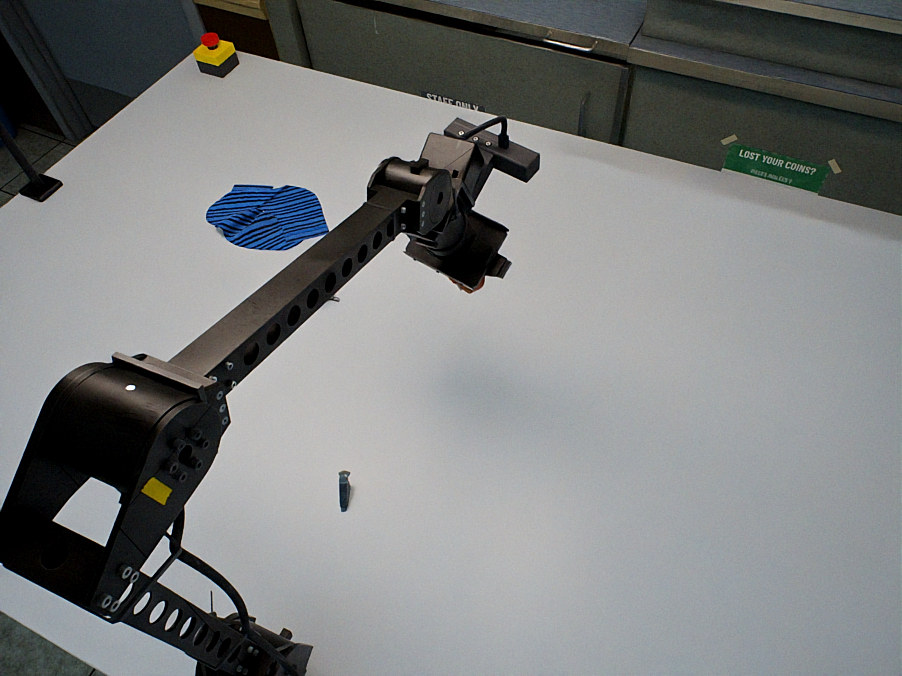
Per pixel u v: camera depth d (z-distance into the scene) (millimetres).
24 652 1668
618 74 1565
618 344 1131
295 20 1866
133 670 867
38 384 1136
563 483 990
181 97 1606
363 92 1586
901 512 943
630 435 1031
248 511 987
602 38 1489
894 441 1006
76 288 1261
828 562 908
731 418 1041
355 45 1854
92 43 2465
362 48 1850
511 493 985
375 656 864
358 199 1370
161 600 503
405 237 1301
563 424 1047
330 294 598
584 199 1341
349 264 642
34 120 2911
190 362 478
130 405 417
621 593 896
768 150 1541
